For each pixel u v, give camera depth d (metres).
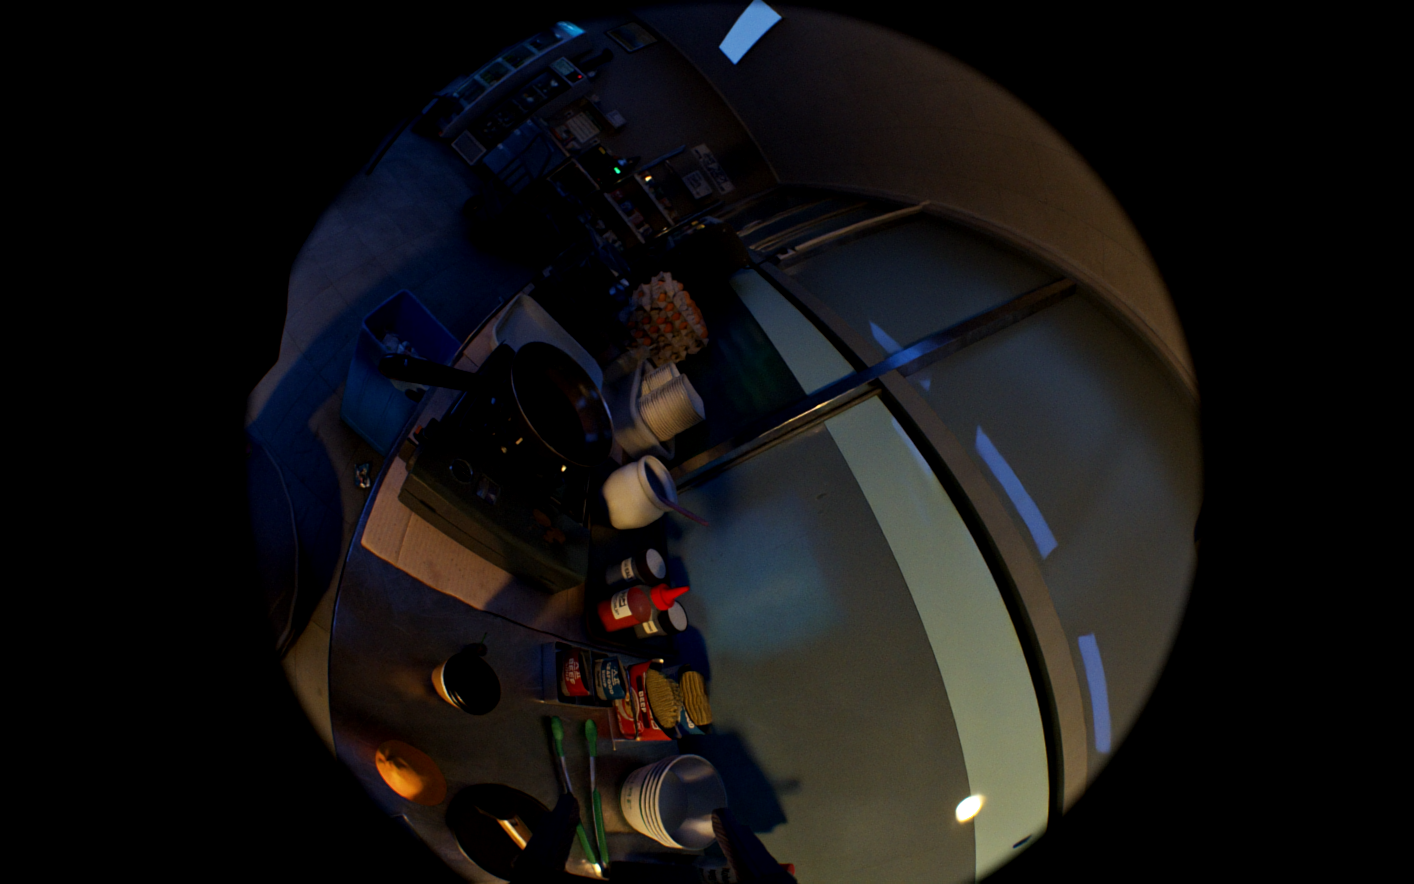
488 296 1.716
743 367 1.296
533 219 2.105
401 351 0.669
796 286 1.233
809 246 1.430
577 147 2.067
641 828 0.271
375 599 0.201
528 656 0.377
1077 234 0.405
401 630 0.217
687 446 1.325
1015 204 0.638
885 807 1.549
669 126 2.238
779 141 2.131
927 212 1.185
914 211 1.242
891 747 2.385
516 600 0.408
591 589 0.566
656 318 1.187
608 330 0.964
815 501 4.587
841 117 1.142
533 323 0.729
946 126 0.577
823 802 2.058
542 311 0.736
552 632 0.438
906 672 2.831
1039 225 0.592
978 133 0.455
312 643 0.235
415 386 0.652
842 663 3.256
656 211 3.143
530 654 0.383
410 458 0.273
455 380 0.267
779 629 0.877
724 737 1.895
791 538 0.901
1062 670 0.257
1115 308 0.388
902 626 3.150
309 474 0.423
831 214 1.714
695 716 0.482
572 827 0.093
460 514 0.312
